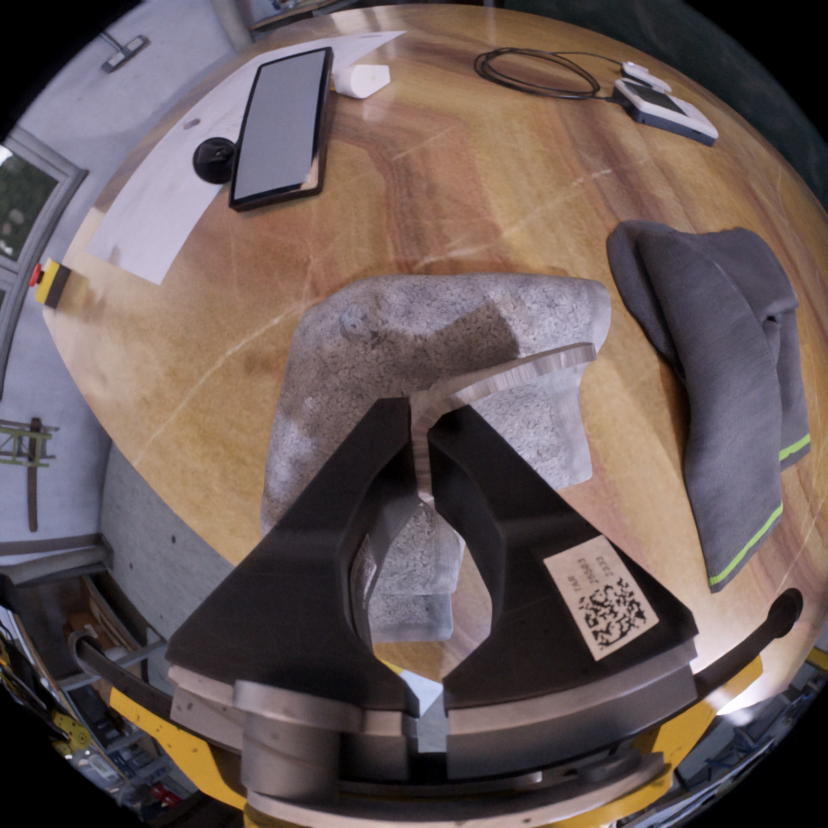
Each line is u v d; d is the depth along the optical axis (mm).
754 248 132
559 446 130
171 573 1068
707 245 141
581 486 156
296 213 200
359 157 199
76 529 1008
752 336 103
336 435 141
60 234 521
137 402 209
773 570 116
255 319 195
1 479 473
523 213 175
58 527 870
